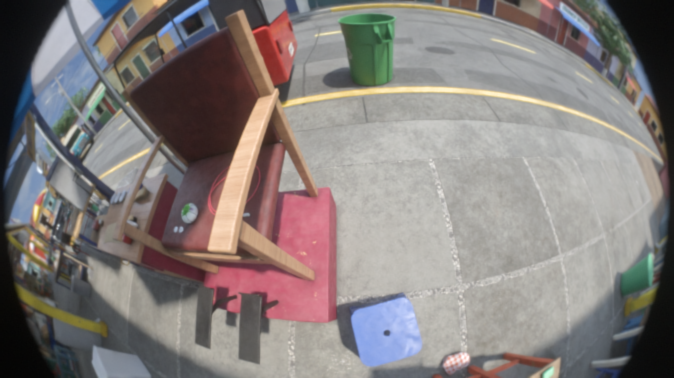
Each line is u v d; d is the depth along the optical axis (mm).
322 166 1641
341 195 1479
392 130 1727
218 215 397
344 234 1329
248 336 632
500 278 981
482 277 1017
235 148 815
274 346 1020
